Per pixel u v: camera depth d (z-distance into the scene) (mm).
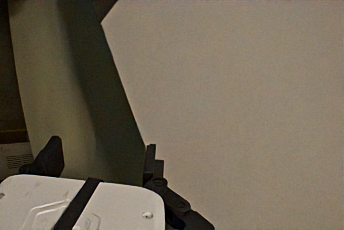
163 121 270
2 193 150
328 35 164
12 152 3119
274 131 195
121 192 160
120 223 139
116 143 608
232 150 219
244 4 205
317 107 173
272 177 197
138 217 145
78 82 710
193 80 243
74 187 160
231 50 216
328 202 168
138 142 559
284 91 188
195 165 245
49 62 832
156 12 270
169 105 263
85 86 687
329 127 167
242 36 208
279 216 193
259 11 197
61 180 164
